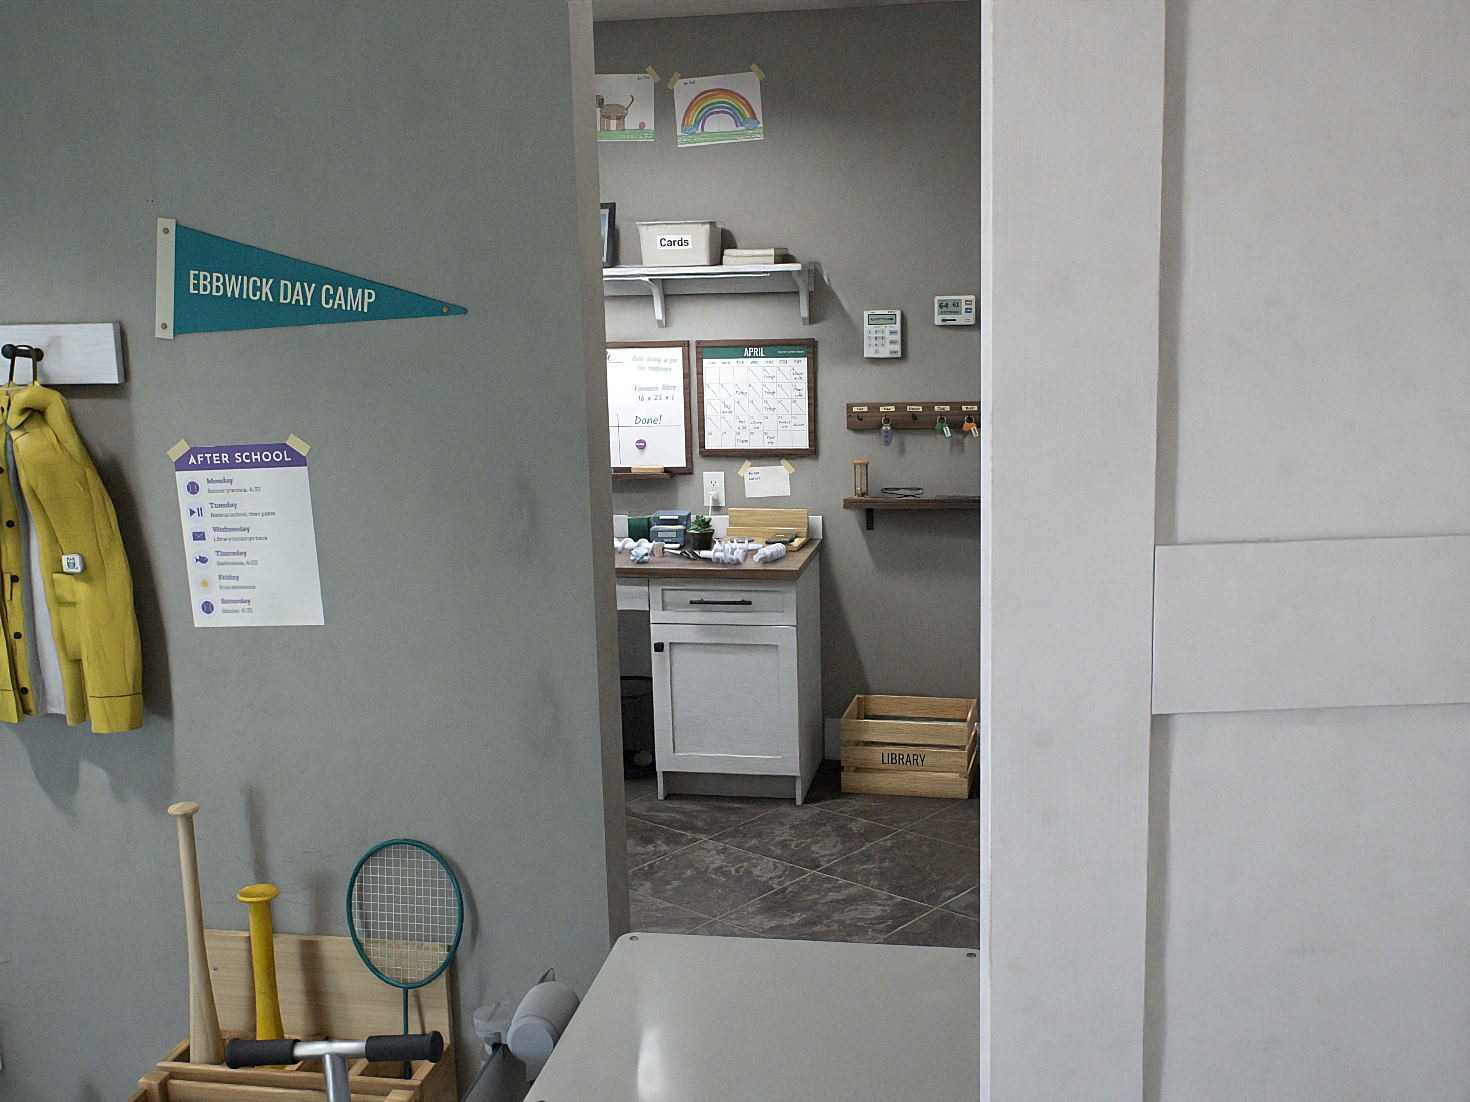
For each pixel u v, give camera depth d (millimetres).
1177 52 1053
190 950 2471
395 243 2318
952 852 4605
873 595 5354
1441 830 1159
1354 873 1163
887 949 1938
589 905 2454
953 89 5005
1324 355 1093
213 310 2388
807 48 5067
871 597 5356
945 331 5148
